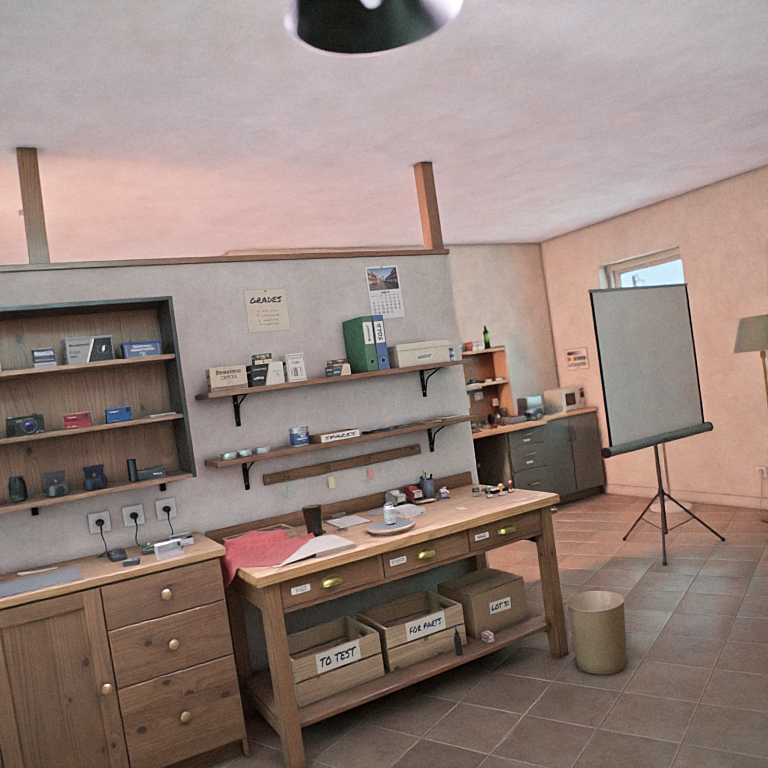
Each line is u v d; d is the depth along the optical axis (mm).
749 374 5141
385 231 5421
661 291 4607
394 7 1358
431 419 3510
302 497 3259
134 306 2795
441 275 3732
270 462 3190
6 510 2420
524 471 5891
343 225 5012
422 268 3673
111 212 3852
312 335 3333
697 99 3267
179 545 2576
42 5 1808
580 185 4738
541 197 4954
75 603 2341
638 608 3594
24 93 2292
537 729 2552
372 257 3524
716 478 5503
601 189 4939
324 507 3289
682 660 2929
